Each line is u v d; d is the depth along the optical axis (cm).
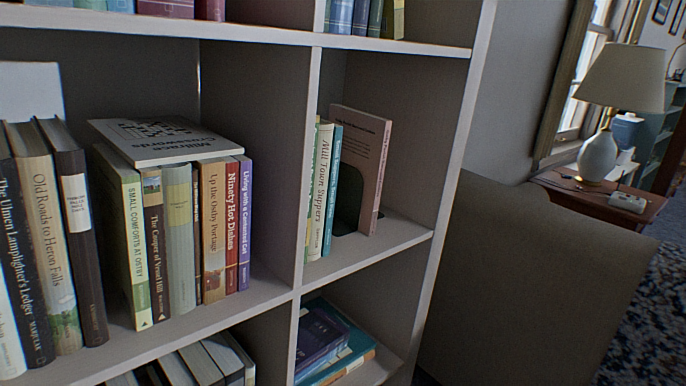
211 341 67.3
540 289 95.3
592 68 179.3
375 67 86.4
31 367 40.8
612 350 84.6
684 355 75.0
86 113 61.9
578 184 191.8
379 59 85.2
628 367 82.9
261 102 56.4
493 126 159.4
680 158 307.7
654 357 79.0
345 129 76.2
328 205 64.5
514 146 180.6
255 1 53.4
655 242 84.8
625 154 240.5
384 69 84.6
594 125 259.9
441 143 77.2
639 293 78.9
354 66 91.0
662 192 320.1
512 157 183.3
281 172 55.6
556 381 96.5
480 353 111.9
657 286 77.2
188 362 62.6
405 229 81.1
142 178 42.0
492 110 154.2
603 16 240.3
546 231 93.4
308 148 51.3
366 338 94.3
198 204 48.1
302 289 59.8
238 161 49.7
